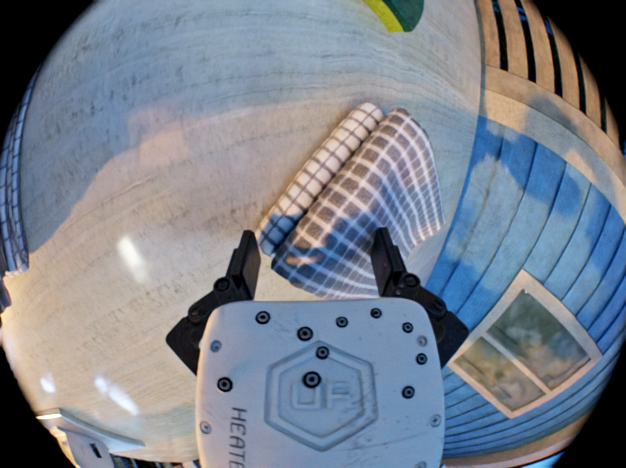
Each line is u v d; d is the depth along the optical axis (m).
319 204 0.135
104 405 0.130
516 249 0.499
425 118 0.234
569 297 0.308
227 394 0.061
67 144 0.050
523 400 0.491
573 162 0.215
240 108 0.115
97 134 0.065
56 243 0.066
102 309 0.109
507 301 0.559
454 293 0.785
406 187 0.153
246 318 0.084
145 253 0.122
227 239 0.162
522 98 0.286
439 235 0.532
